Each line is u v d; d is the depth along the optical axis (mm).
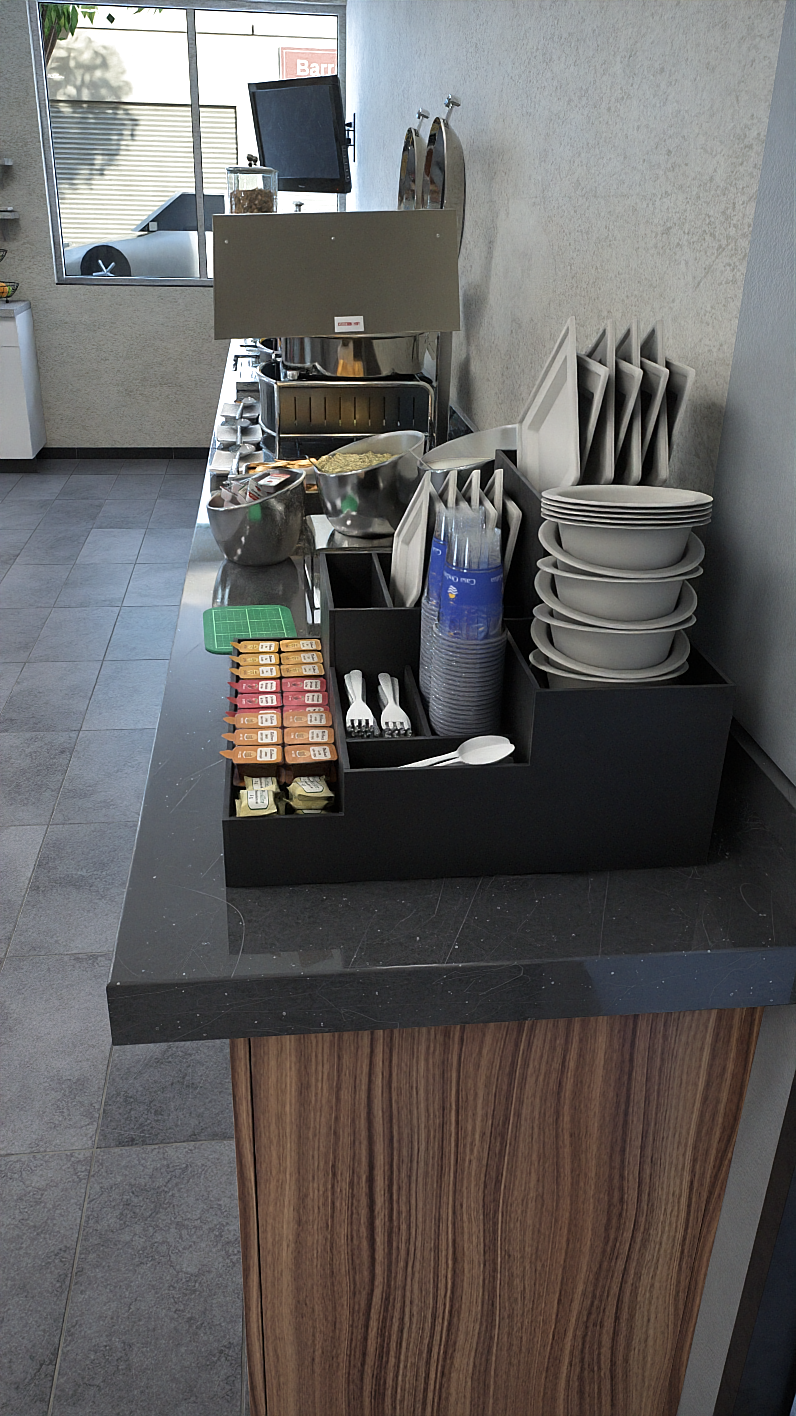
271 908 982
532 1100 1102
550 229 1812
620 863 1044
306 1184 1117
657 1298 1262
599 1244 1210
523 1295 1233
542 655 1061
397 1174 1126
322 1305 1201
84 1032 2171
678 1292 1262
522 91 1978
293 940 941
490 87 2250
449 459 1561
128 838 2815
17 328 5867
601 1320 1268
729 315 1123
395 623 1163
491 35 2227
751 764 1054
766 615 1049
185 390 6513
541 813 1009
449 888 1017
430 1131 1105
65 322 6274
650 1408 1354
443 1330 1243
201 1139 1936
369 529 1676
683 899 1010
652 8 1317
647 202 1353
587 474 1153
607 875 1043
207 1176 1864
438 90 2903
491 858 1025
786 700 1012
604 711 970
